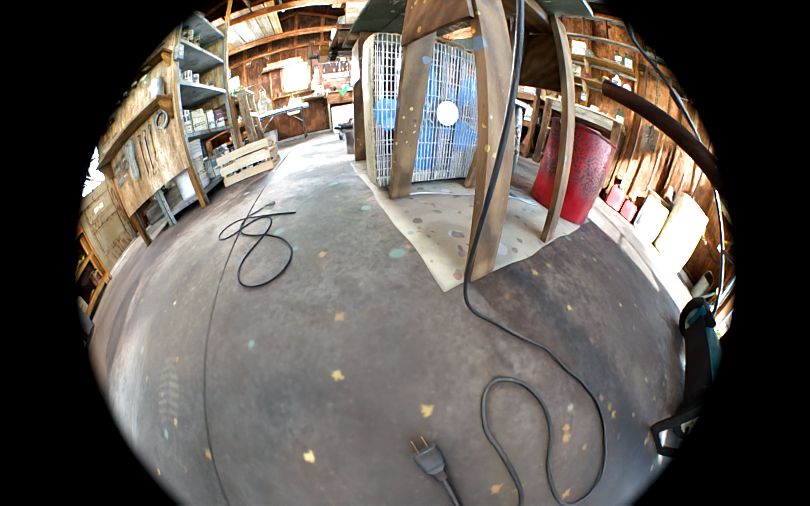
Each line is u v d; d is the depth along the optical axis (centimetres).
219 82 50.4
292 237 41.3
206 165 75.3
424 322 26.9
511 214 52.4
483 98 15.4
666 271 37.1
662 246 47.4
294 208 52.6
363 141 83.3
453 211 50.7
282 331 24.3
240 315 25.1
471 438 15.0
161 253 37.5
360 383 20.2
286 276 32.3
